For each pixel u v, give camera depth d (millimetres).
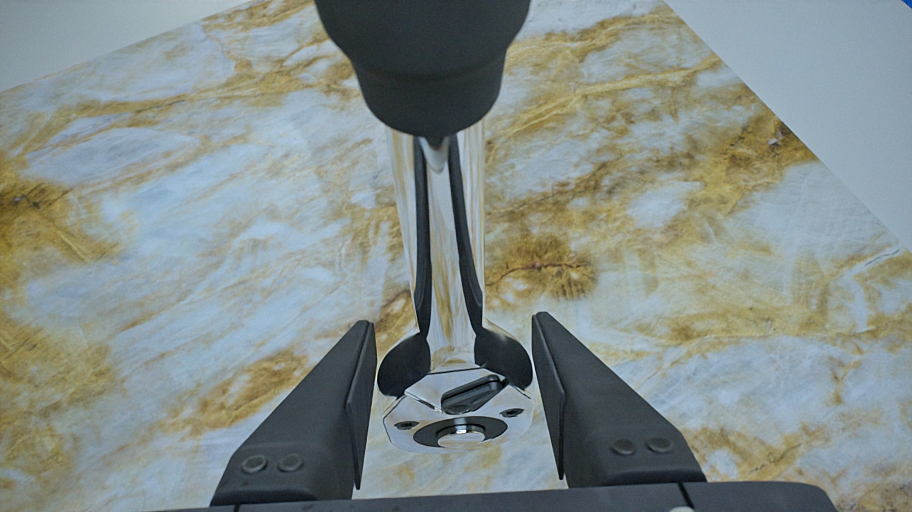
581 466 123
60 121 435
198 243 390
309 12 479
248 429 338
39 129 432
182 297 374
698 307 365
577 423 129
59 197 407
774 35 461
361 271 379
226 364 355
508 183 406
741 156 412
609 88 440
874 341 354
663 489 101
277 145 423
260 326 365
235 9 481
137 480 327
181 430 338
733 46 457
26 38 474
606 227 390
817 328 358
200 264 383
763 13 472
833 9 472
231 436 337
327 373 150
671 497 99
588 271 377
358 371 153
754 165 409
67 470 330
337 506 100
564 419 141
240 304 371
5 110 441
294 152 420
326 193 405
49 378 353
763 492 100
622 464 112
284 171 413
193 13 482
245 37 468
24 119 437
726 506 97
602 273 376
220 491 111
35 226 398
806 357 350
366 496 322
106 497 324
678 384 345
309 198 403
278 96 442
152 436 337
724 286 371
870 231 385
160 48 465
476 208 108
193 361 356
